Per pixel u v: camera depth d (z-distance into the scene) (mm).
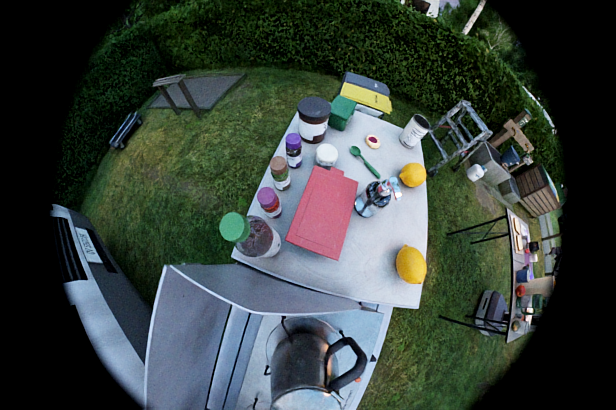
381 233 368
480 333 736
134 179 1224
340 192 337
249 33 1478
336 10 1063
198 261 1004
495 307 648
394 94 1971
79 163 811
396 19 947
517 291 318
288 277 321
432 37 923
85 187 994
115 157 1357
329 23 1233
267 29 1436
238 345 317
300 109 369
